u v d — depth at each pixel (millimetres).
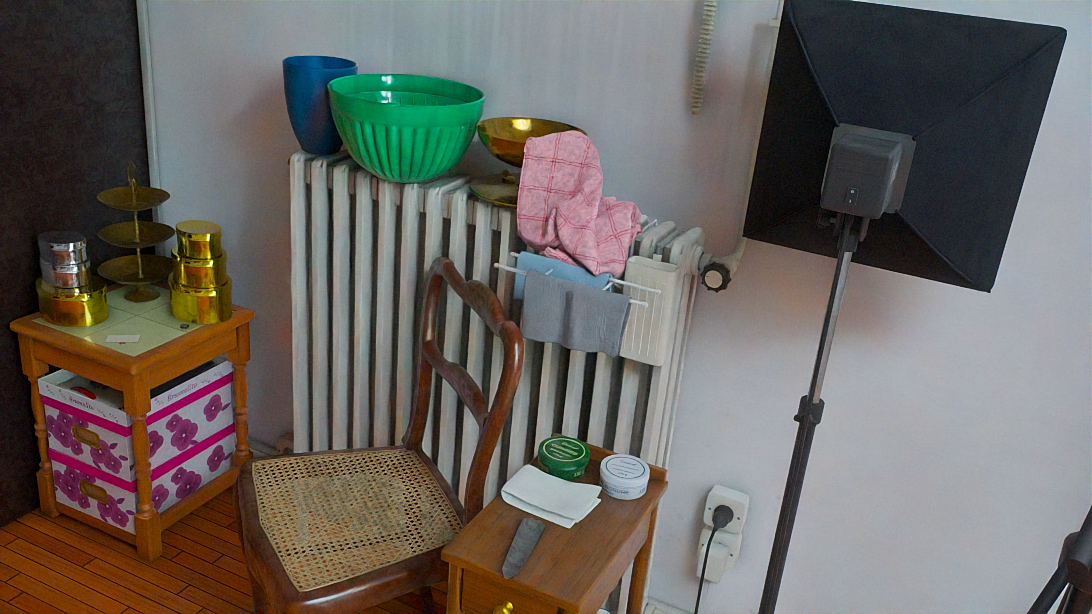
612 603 2072
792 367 1894
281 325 2455
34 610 2108
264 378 2542
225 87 2289
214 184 2402
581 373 1883
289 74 1938
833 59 1392
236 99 2286
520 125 1929
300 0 2120
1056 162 1584
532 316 1703
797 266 1826
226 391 2441
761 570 2070
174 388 2267
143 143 2442
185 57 2313
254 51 2218
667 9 1779
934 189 1351
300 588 1580
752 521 2042
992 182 1390
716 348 1952
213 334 2259
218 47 2260
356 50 2098
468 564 1418
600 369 1843
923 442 1828
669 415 1902
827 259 1797
